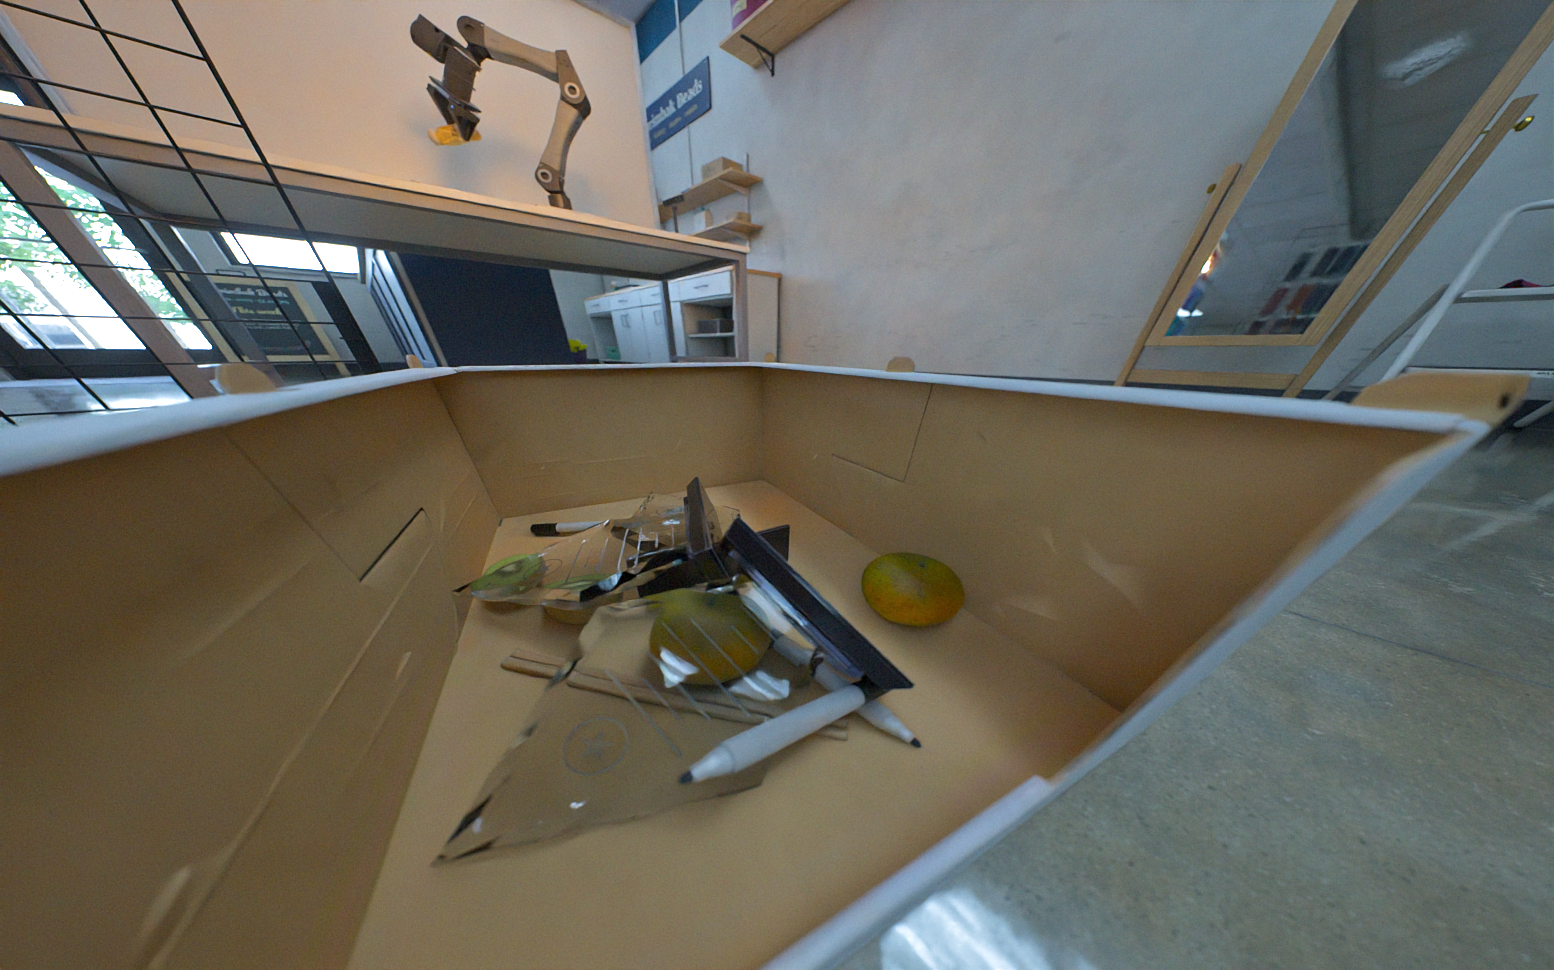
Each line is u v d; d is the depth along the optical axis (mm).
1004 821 131
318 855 141
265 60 1102
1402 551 432
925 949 146
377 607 213
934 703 244
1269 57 1157
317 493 192
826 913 153
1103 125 1432
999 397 256
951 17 1603
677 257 1614
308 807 142
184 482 132
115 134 686
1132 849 175
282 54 1114
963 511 306
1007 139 1628
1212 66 1229
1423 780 203
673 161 3005
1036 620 274
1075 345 1736
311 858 138
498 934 148
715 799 192
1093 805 192
